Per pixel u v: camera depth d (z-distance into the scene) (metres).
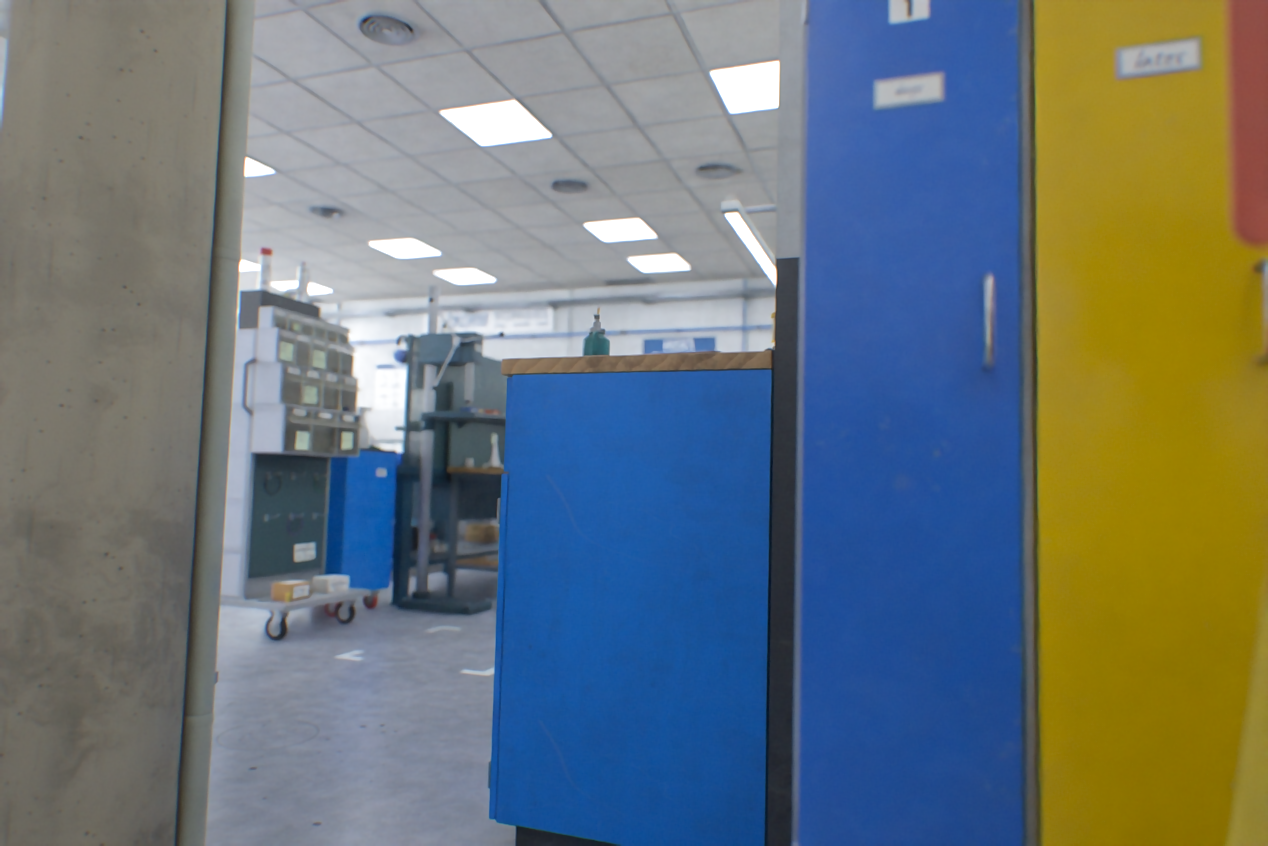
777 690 1.573
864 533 1.096
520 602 1.869
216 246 1.785
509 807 1.842
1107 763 0.983
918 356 1.089
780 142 1.649
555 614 1.838
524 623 1.862
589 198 6.885
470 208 7.222
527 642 1.856
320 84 4.993
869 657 1.083
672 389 1.783
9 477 1.476
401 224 7.739
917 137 1.110
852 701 1.086
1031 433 1.053
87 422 1.505
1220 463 0.966
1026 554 1.045
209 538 1.745
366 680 3.329
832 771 1.088
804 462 1.130
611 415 1.827
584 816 1.780
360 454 4.858
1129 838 0.970
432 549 6.131
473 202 7.062
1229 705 0.946
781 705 1.568
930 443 1.076
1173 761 0.961
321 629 4.386
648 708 1.749
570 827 1.789
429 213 7.401
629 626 1.777
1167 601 0.974
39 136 1.518
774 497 1.602
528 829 1.844
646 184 6.525
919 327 1.092
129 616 1.540
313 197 7.046
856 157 1.136
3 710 1.446
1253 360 0.963
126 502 1.539
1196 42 1.005
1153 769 0.967
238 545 4.149
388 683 3.290
